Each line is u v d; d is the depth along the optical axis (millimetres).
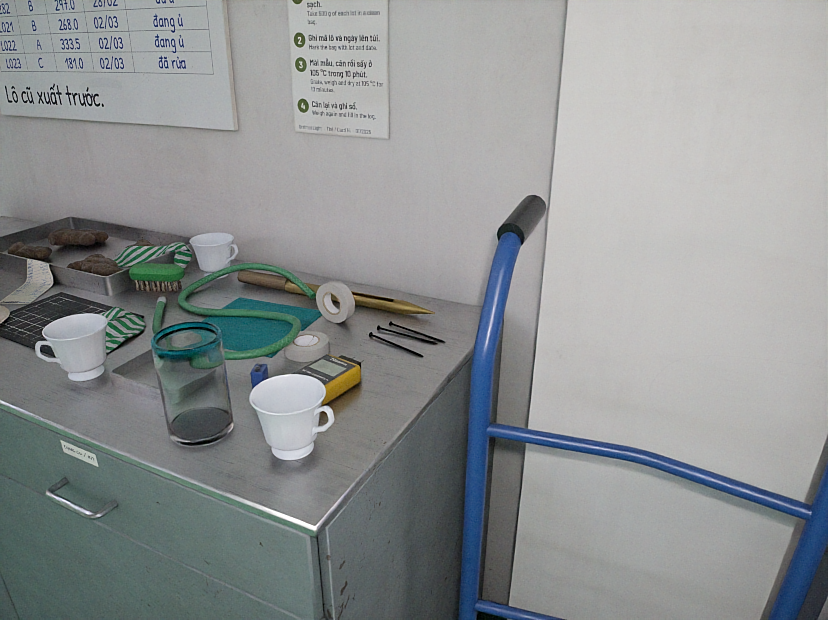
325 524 660
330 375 873
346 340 1038
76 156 1532
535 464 963
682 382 811
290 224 1314
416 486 896
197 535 752
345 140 1182
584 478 933
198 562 776
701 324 772
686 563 910
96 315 935
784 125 654
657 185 735
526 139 1032
